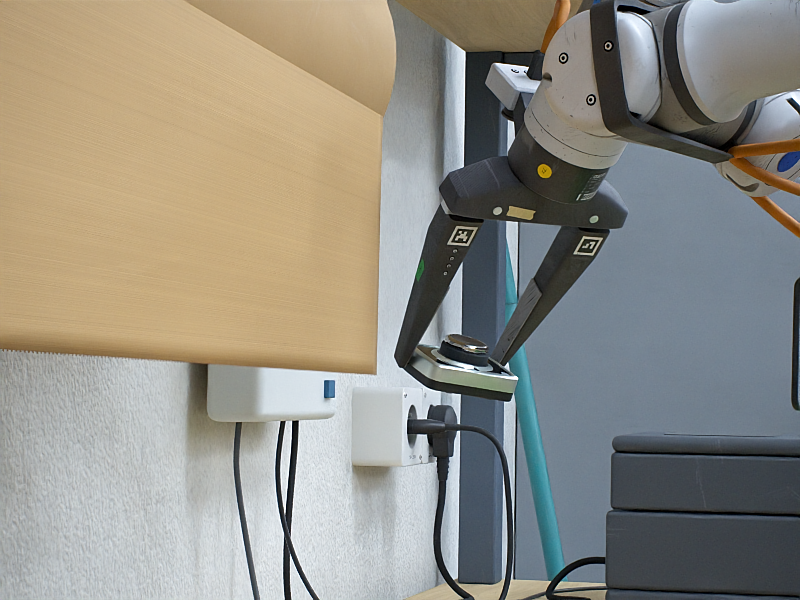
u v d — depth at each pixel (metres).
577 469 2.484
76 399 1.220
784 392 2.422
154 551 1.344
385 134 1.908
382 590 1.904
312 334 0.972
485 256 2.096
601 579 2.470
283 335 0.928
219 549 1.467
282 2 0.906
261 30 0.887
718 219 2.453
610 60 0.964
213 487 1.454
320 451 1.709
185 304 0.803
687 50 0.959
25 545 1.152
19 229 0.656
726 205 2.451
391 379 1.933
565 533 2.484
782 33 0.935
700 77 0.960
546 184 1.176
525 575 2.495
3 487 1.125
